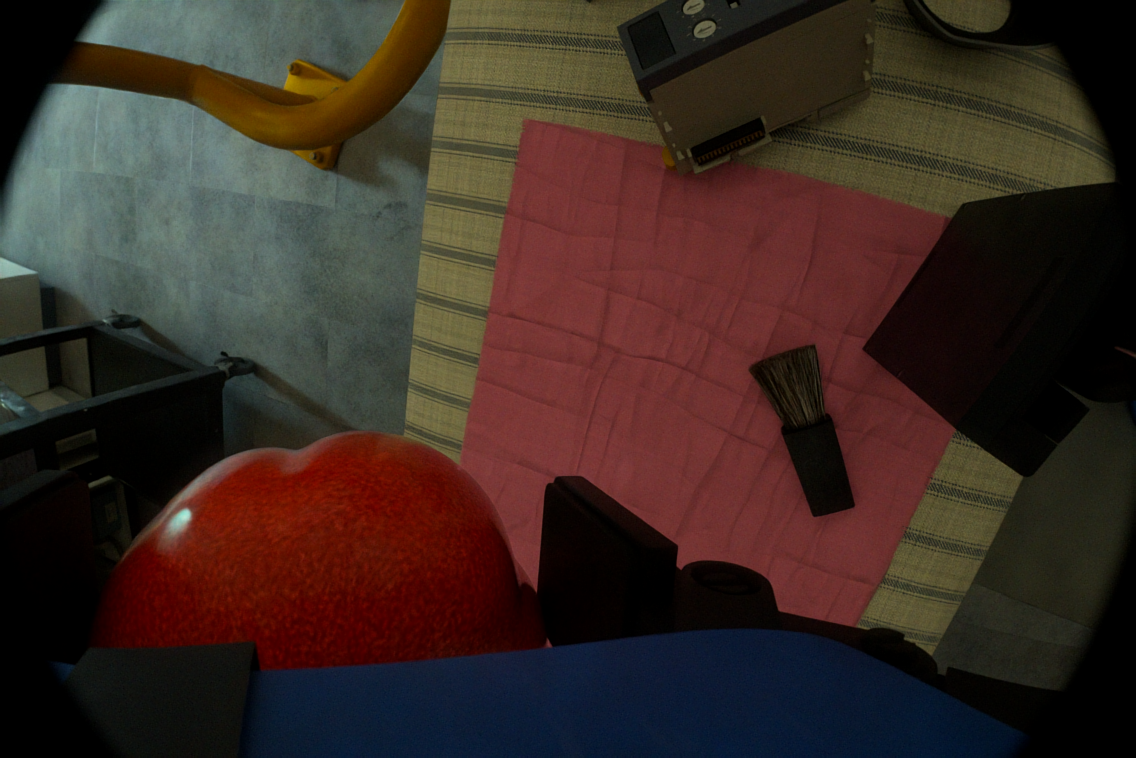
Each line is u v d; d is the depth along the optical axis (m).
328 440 0.085
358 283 1.377
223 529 0.068
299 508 0.071
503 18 0.262
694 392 0.276
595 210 0.270
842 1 0.160
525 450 0.317
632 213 0.264
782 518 0.277
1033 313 0.124
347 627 0.066
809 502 0.259
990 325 0.143
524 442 0.316
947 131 0.212
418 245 1.293
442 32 0.789
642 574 0.070
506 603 0.083
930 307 0.193
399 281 1.335
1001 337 0.134
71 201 1.735
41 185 1.801
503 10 0.261
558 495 0.098
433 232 0.306
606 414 0.295
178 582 0.064
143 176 1.563
